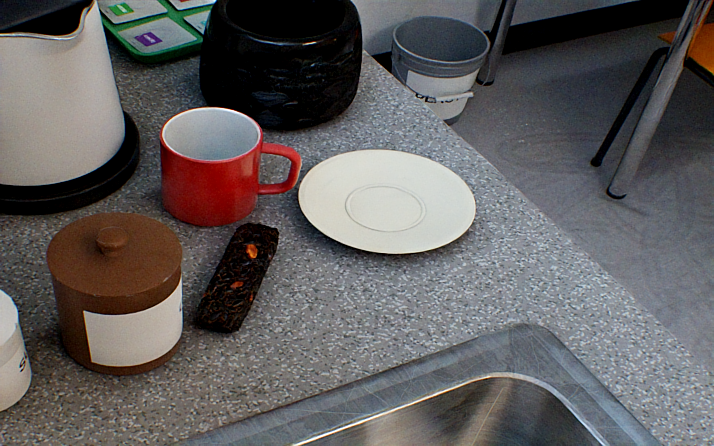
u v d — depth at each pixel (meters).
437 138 1.083
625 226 2.288
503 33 2.471
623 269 2.194
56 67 0.852
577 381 0.872
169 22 1.179
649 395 0.870
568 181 2.377
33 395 0.816
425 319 0.909
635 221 2.303
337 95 1.048
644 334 0.918
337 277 0.935
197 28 1.177
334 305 0.912
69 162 0.932
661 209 2.339
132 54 1.129
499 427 0.927
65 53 0.847
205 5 1.219
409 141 1.076
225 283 0.890
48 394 0.818
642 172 2.425
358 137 1.073
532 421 0.901
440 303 0.924
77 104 0.893
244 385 0.843
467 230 0.991
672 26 2.902
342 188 1.004
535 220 1.009
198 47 1.144
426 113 1.111
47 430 0.794
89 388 0.826
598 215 2.306
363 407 0.835
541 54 2.730
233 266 0.905
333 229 0.955
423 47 2.462
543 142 2.468
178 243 0.789
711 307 2.138
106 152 0.960
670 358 0.901
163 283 0.763
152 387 0.833
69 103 0.886
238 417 0.820
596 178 2.394
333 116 1.071
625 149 2.253
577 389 0.866
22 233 0.939
